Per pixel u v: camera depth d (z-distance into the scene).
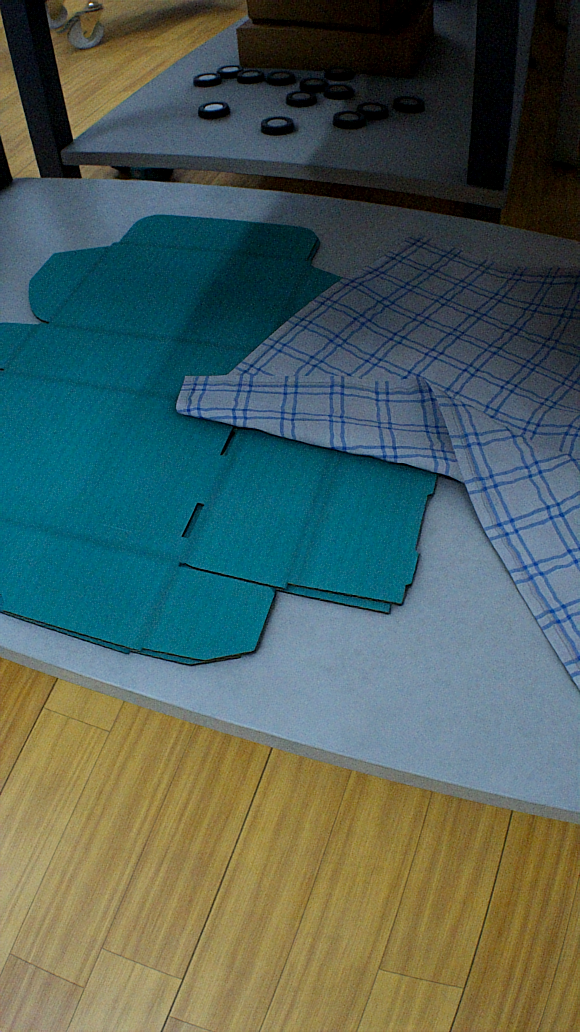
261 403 0.524
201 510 0.479
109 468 0.506
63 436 0.528
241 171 0.807
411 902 0.508
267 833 0.550
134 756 0.594
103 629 0.431
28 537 0.475
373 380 0.547
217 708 0.404
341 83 0.936
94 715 0.617
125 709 0.619
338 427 0.503
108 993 0.476
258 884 0.525
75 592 0.447
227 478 0.494
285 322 0.587
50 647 0.432
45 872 0.536
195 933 0.504
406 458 0.483
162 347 0.580
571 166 1.152
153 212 0.725
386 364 0.559
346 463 0.495
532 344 0.566
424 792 0.561
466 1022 0.447
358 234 0.675
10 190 0.795
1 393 0.562
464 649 0.415
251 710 0.402
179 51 1.654
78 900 0.522
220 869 0.534
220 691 0.410
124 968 0.488
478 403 0.529
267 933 0.502
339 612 0.435
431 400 0.528
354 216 0.696
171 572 0.452
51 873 0.535
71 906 0.519
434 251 0.650
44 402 0.551
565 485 0.464
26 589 0.450
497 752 0.377
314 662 0.417
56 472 0.507
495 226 0.678
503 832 0.535
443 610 0.431
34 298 0.637
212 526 0.471
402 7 0.941
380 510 0.470
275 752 0.590
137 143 0.841
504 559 0.446
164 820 0.560
